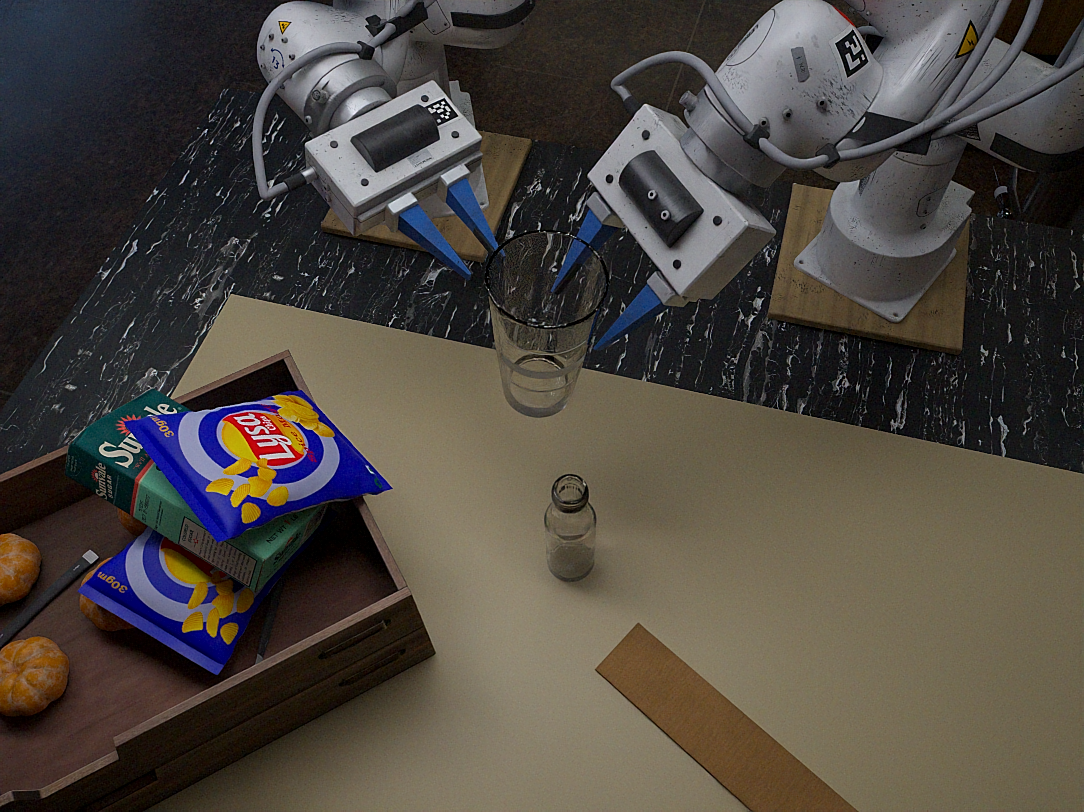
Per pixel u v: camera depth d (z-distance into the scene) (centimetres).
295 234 108.8
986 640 80.3
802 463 90.1
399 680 80.2
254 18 275.0
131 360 99.9
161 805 75.5
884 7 58.6
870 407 93.5
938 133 59.3
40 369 99.6
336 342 99.9
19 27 276.6
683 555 85.4
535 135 244.0
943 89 59.2
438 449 92.4
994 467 89.1
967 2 57.0
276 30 74.0
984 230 105.5
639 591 83.7
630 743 76.8
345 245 107.6
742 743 76.1
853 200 95.7
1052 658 79.3
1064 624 80.8
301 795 75.5
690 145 62.7
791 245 103.7
